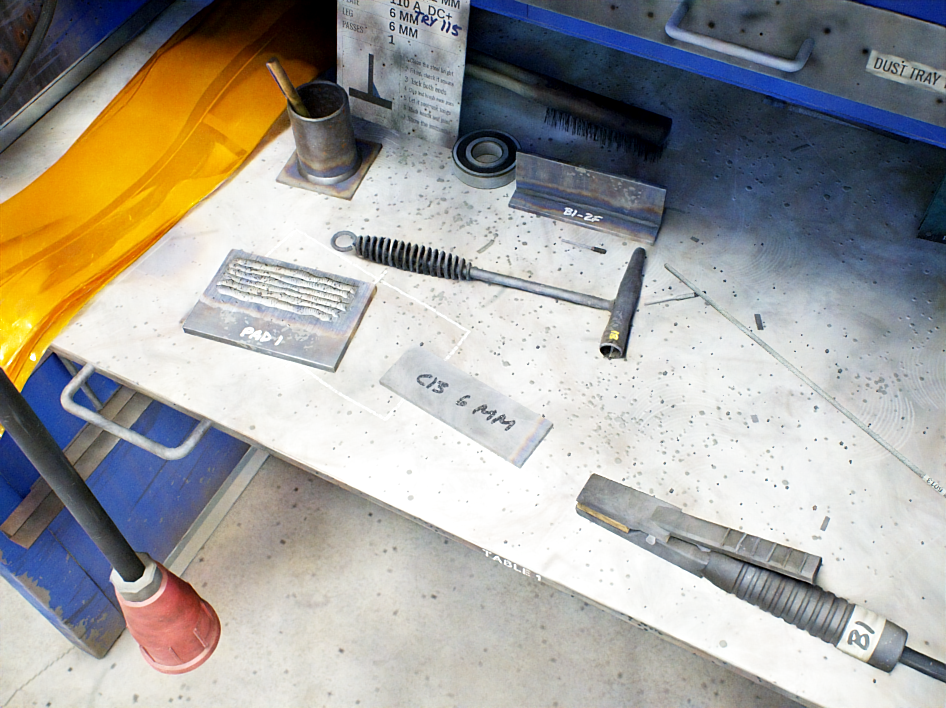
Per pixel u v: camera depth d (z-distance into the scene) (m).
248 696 1.617
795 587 0.725
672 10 0.855
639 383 0.871
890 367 0.878
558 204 0.990
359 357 0.891
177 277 0.948
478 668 1.639
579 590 0.762
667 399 0.861
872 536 0.784
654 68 1.118
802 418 0.848
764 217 0.984
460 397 0.858
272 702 1.611
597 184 0.957
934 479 0.813
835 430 0.841
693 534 0.732
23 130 1.055
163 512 1.660
